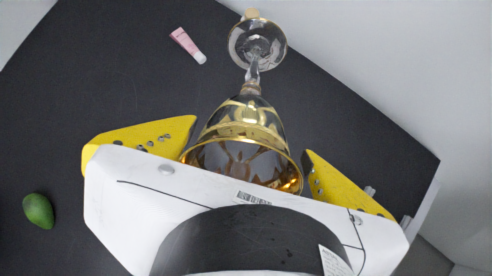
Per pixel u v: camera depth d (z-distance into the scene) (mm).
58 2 719
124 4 720
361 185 651
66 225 607
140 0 724
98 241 605
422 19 441
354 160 662
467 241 1043
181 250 65
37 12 832
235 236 63
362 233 97
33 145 639
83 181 629
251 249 58
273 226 66
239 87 685
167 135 141
